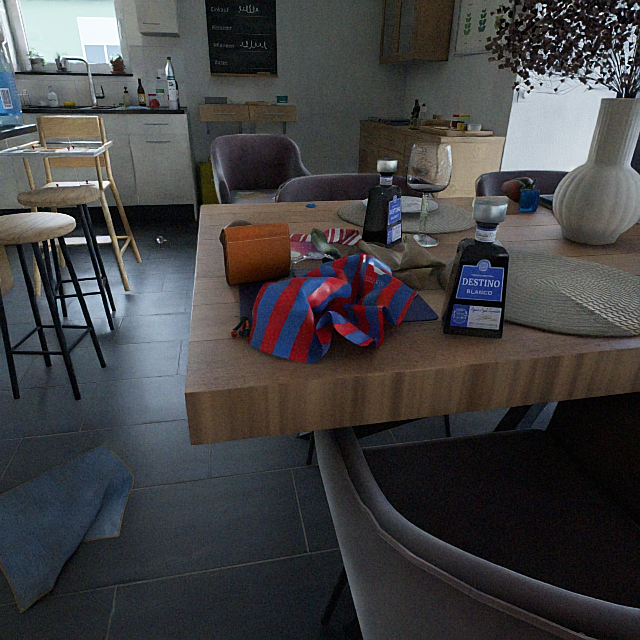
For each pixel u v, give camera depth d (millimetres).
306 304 625
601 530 712
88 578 1140
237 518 1305
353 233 1108
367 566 472
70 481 1416
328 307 685
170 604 1086
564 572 649
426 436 1626
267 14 4136
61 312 2472
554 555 673
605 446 803
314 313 664
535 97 3006
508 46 1010
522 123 3062
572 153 3221
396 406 595
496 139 3067
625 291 804
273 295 622
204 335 649
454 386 600
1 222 1622
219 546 1225
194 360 589
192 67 4208
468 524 719
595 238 1045
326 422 584
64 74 4027
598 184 988
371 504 499
